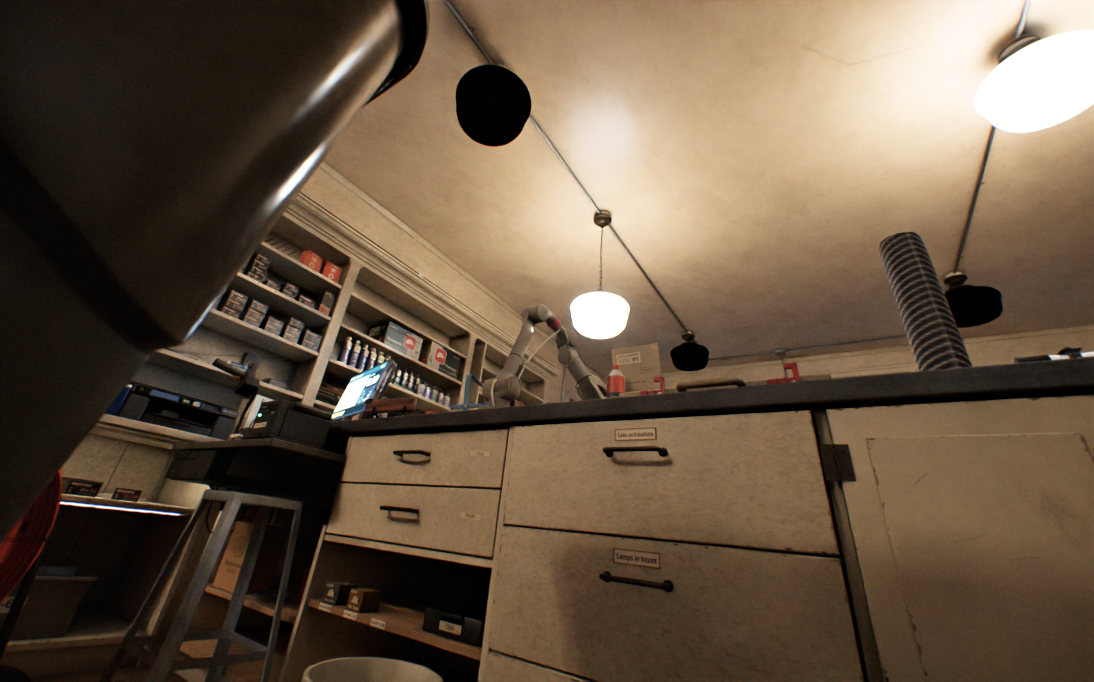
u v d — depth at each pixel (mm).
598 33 2246
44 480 260
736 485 803
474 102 2199
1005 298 3846
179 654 1615
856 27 2095
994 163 2668
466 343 3918
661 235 3594
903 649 603
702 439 871
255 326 2406
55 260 247
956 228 3174
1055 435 608
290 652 1257
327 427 1514
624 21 2182
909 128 2525
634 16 2157
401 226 3809
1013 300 3860
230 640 1397
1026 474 608
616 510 905
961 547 612
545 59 2396
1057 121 1961
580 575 888
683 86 2447
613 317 2862
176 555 1326
